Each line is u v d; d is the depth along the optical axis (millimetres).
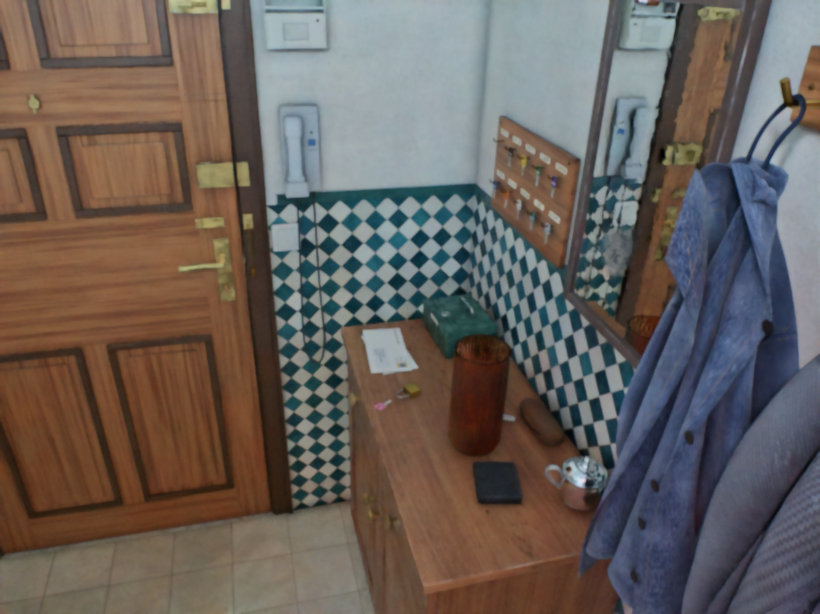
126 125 1581
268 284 1876
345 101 1698
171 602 2000
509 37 1571
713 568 769
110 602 1991
